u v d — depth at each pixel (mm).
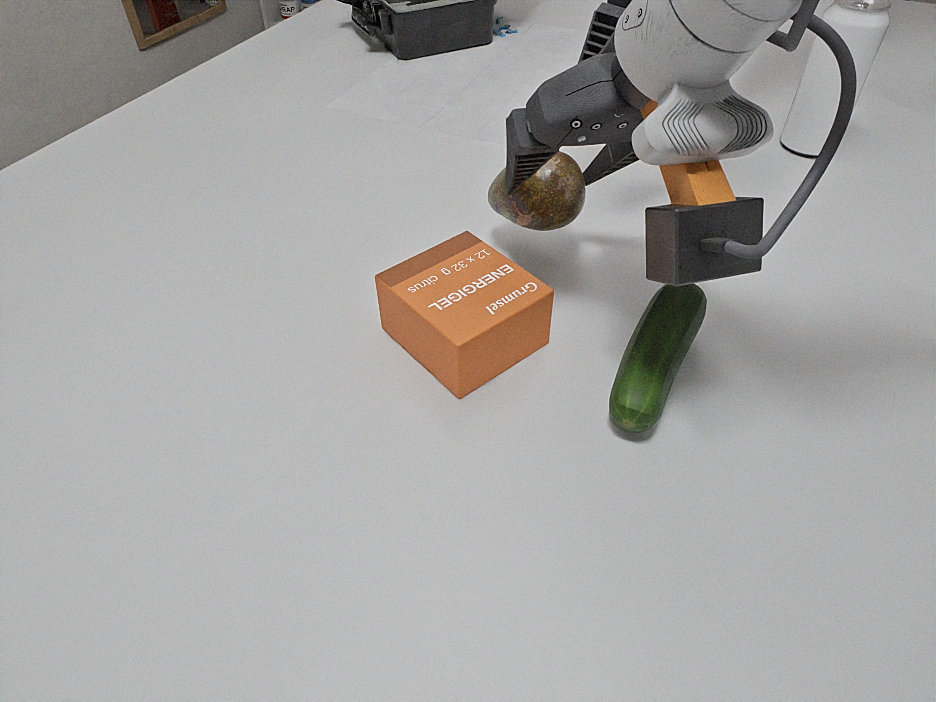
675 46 361
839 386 526
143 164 789
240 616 398
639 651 381
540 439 491
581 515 445
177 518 446
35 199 735
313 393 525
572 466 473
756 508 448
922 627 389
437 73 972
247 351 560
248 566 421
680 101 380
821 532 434
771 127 393
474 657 380
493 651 382
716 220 391
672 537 433
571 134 446
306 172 772
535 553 425
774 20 333
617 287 616
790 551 425
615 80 424
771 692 365
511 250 659
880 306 594
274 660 379
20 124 1731
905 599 402
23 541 435
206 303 605
